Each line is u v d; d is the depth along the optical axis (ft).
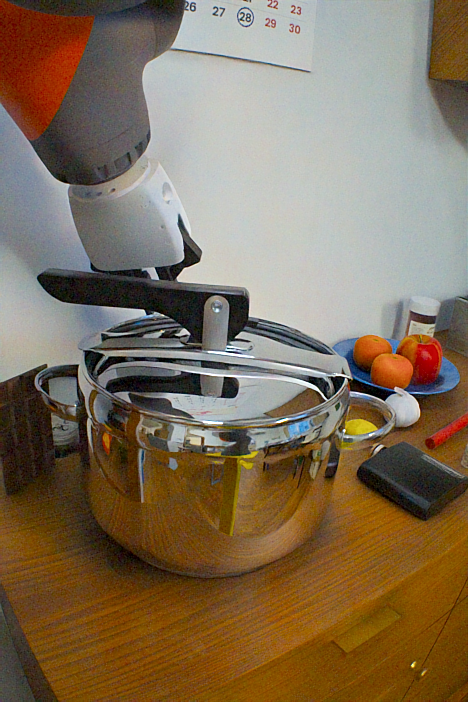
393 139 2.765
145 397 1.305
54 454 1.828
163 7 1.152
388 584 1.459
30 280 1.942
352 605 1.380
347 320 3.062
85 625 1.237
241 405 1.298
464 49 2.445
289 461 1.263
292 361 1.464
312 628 1.300
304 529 1.417
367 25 2.379
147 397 1.304
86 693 1.041
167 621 1.288
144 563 1.478
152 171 1.535
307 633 1.283
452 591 1.986
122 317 2.232
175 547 1.309
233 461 1.208
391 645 1.818
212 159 2.199
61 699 1.010
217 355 1.454
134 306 1.446
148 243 1.655
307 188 2.548
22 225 1.848
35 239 1.897
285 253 2.617
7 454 1.633
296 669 1.405
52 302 2.027
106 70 1.161
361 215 2.827
